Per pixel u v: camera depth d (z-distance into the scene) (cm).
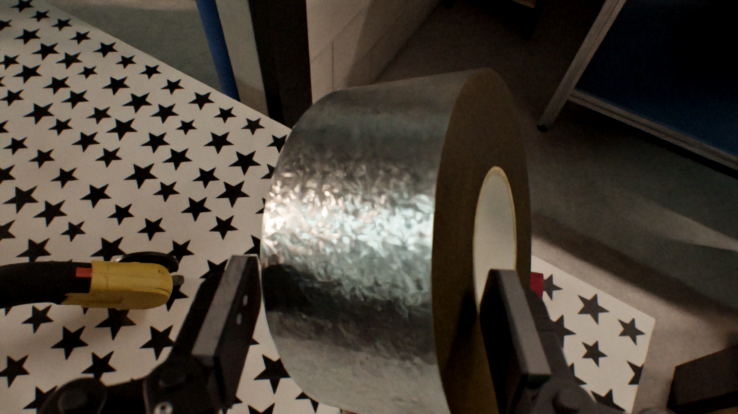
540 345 11.0
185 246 60.3
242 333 12.4
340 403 15.3
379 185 12.3
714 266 142.6
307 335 13.6
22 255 58.5
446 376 12.1
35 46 78.5
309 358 14.0
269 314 14.1
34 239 59.8
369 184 12.5
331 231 12.8
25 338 53.2
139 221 61.9
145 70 76.7
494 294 12.9
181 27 188.5
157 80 75.6
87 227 61.1
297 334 13.7
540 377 10.5
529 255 22.0
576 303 58.8
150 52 180.0
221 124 71.4
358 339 12.6
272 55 96.8
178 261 59.2
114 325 54.5
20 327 53.8
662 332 130.6
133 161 67.0
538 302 12.7
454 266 12.7
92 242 60.0
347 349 13.0
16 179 64.4
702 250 145.4
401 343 11.9
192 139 69.6
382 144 12.9
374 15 146.3
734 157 137.6
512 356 11.1
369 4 139.1
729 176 161.7
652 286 138.0
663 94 148.2
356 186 12.7
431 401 12.4
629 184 157.6
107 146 68.2
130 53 78.7
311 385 15.0
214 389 10.7
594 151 164.6
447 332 12.2
